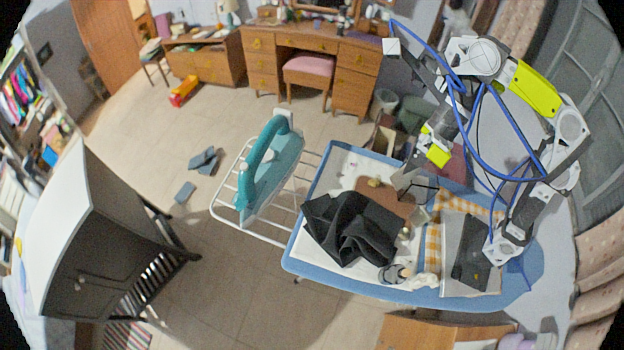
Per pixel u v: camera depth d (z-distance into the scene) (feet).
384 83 5.722
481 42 0.518
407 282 1.173
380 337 2.865
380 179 1.622
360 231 1.276
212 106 5.986
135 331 2.498
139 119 5.698
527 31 1.585
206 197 4.433
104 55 4.980
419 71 0.851
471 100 0.731
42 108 2.542
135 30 6.099
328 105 6.173
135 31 6.136
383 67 5.281
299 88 6.383
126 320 2.120
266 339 3.033
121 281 1.836
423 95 5.499
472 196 1.612
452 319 2.535
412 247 1.364
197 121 5.636
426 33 3.912
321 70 4.735
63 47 2.761
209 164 4.729
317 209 1.469
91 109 6.236
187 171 4.744
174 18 5.218
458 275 1.164
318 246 1.350
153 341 2.527
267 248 3.976
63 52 2.927
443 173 3.274
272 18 4.276
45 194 1.020
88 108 6.231
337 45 3.864
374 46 3.644
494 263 1.002
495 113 3.291
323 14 4.461
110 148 4.992
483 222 1.381
